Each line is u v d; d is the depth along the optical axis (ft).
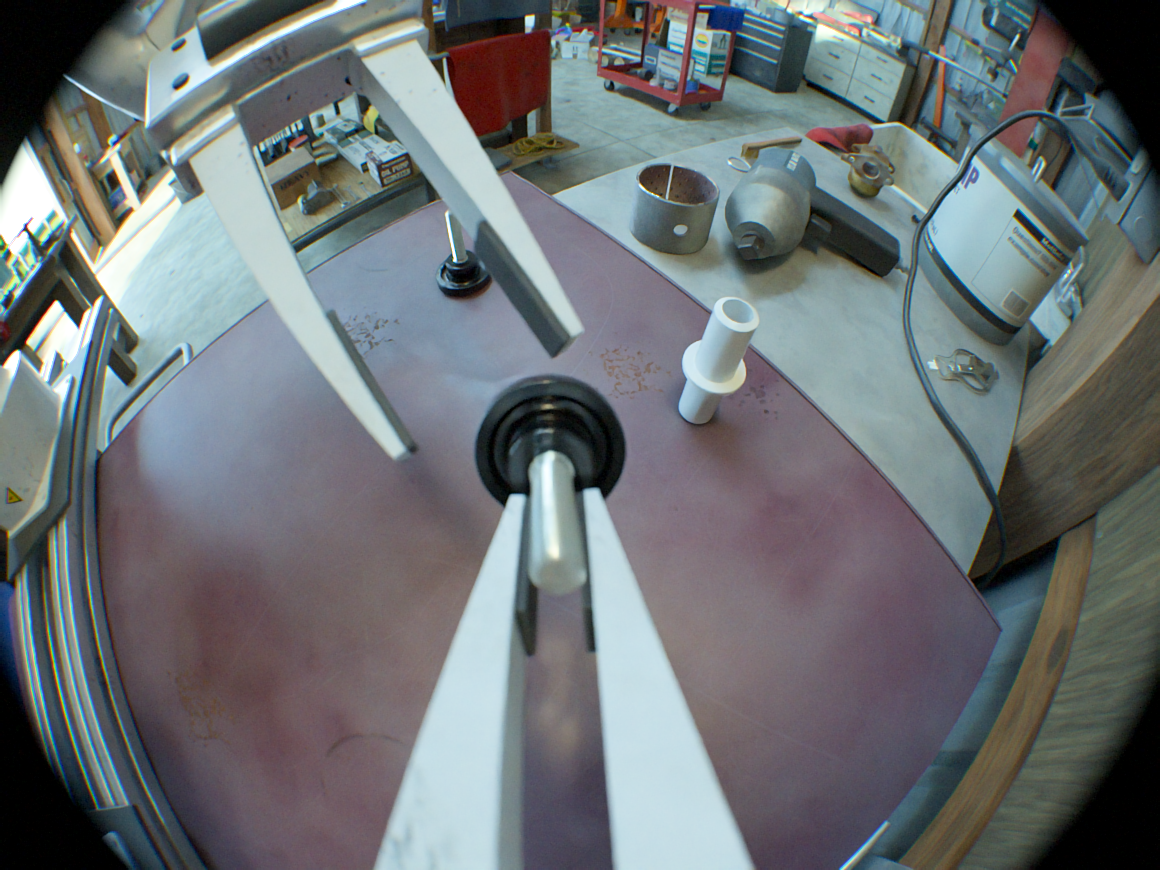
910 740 0.483
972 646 0.554
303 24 0.215
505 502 0.362
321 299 0.891
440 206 1.053
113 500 0.618
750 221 0.994
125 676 0.432
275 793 0.413
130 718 0.377
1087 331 0.642
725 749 0.514
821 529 0.679
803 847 0.408
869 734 0.503
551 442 0.315
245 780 0.410
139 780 0.281
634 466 0.725
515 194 1.078
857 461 0.741
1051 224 0.626
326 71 0.284
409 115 0.279
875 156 1.271
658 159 1.421
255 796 0.398
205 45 0.165
